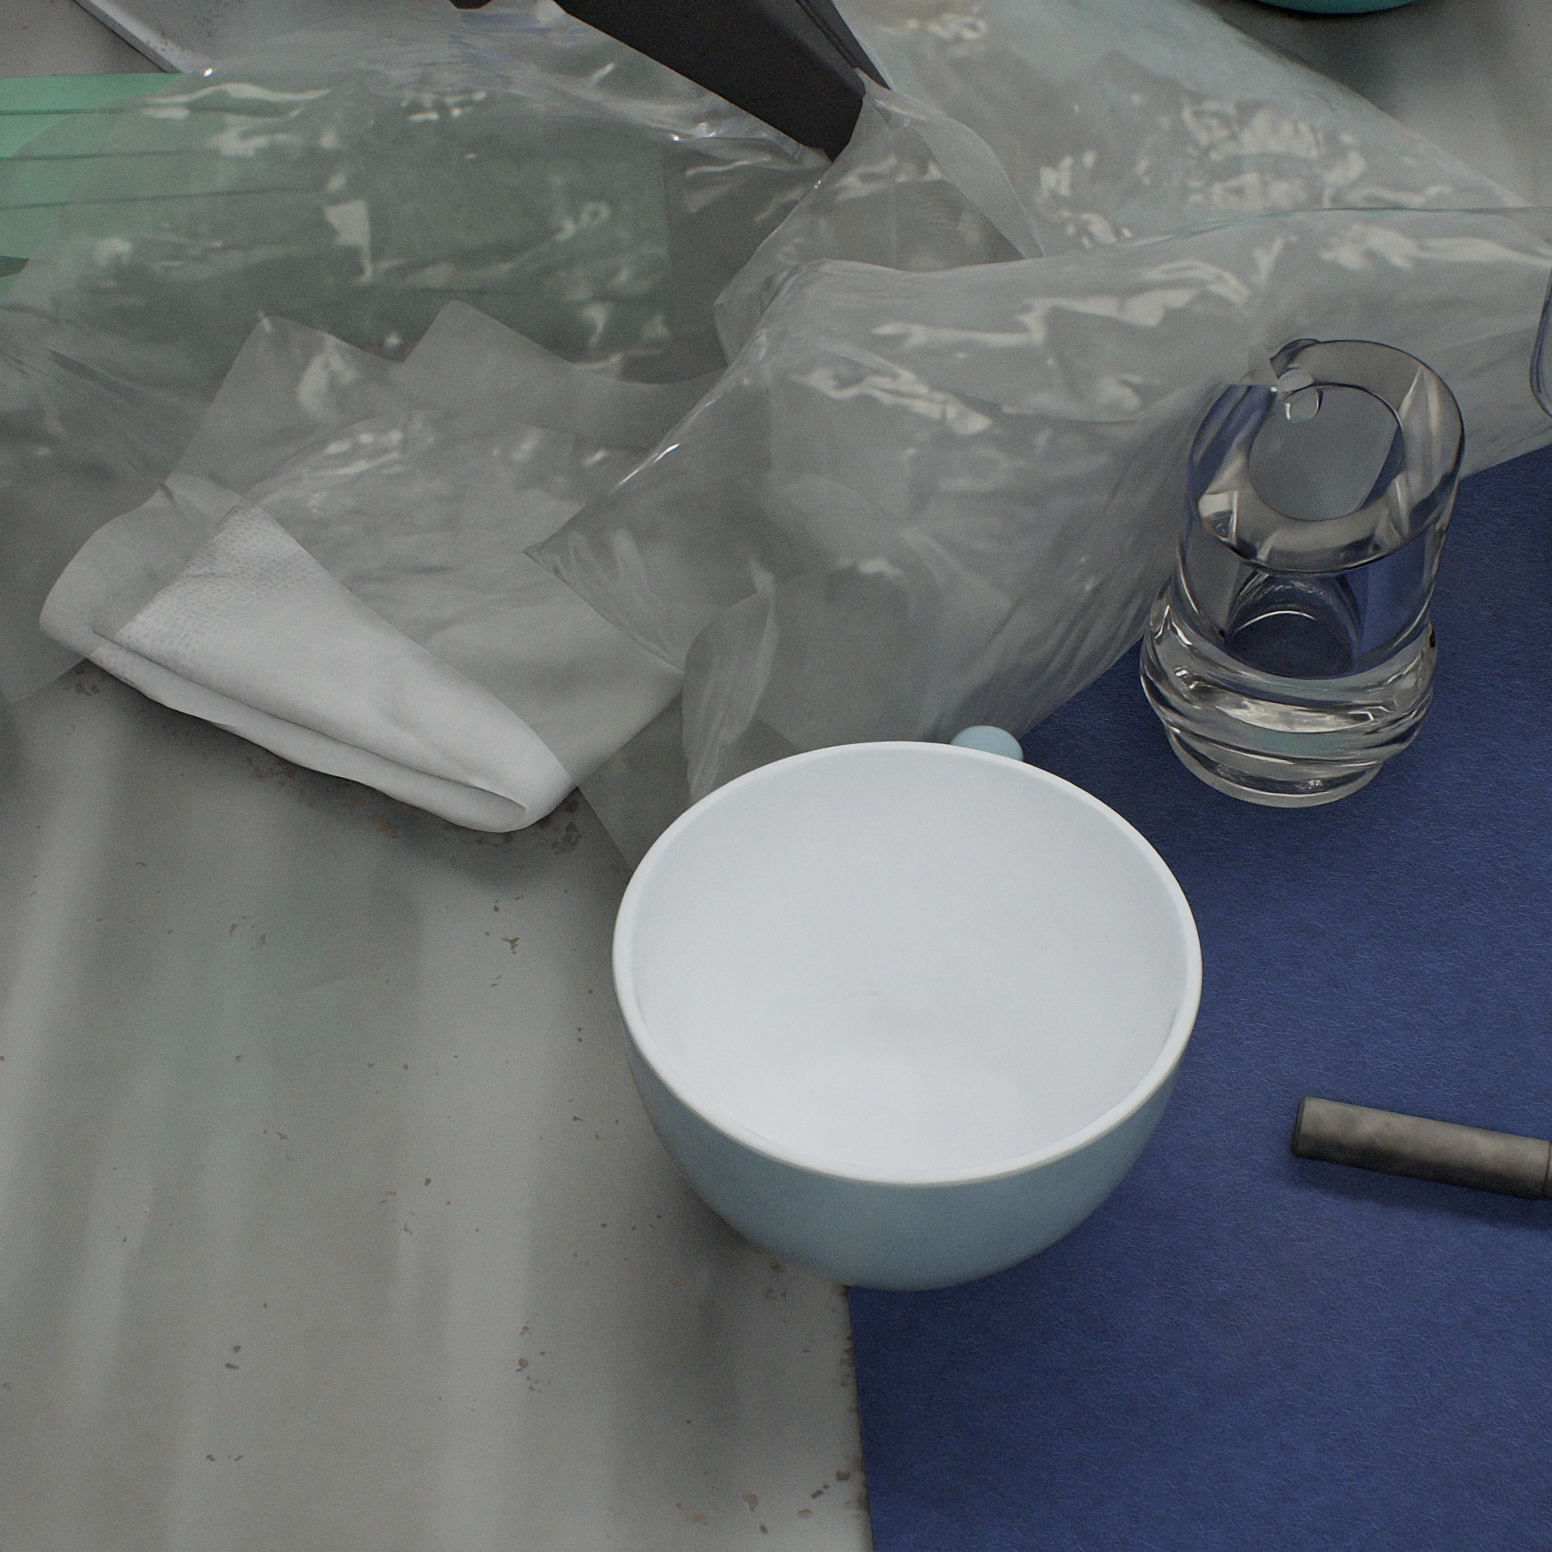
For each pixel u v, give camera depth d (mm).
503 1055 533
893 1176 439
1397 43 778
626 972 466
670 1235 506
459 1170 515
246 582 603
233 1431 477
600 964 549
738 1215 463
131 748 587
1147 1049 486
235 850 568
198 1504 468
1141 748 585
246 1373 485
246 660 576
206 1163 515
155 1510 467
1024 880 511
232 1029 537
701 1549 463
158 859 566
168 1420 478
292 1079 529
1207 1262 499
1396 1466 471
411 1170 515
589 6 572
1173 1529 463
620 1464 474
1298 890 559
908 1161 504
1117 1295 494
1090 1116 499
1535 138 747
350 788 580
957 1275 466
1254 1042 533
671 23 579
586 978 546
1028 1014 517
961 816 509
